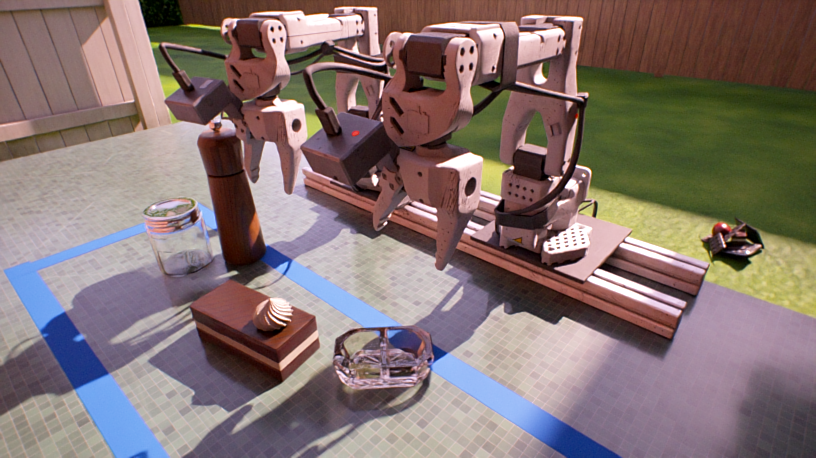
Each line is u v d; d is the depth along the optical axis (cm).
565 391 39.9
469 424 37.1
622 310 47.5
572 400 39.0
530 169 45.4
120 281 55.3
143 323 48.5
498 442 35.6
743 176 277.9
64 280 55.7
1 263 59.2
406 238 63.4
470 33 29.2
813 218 229.9
